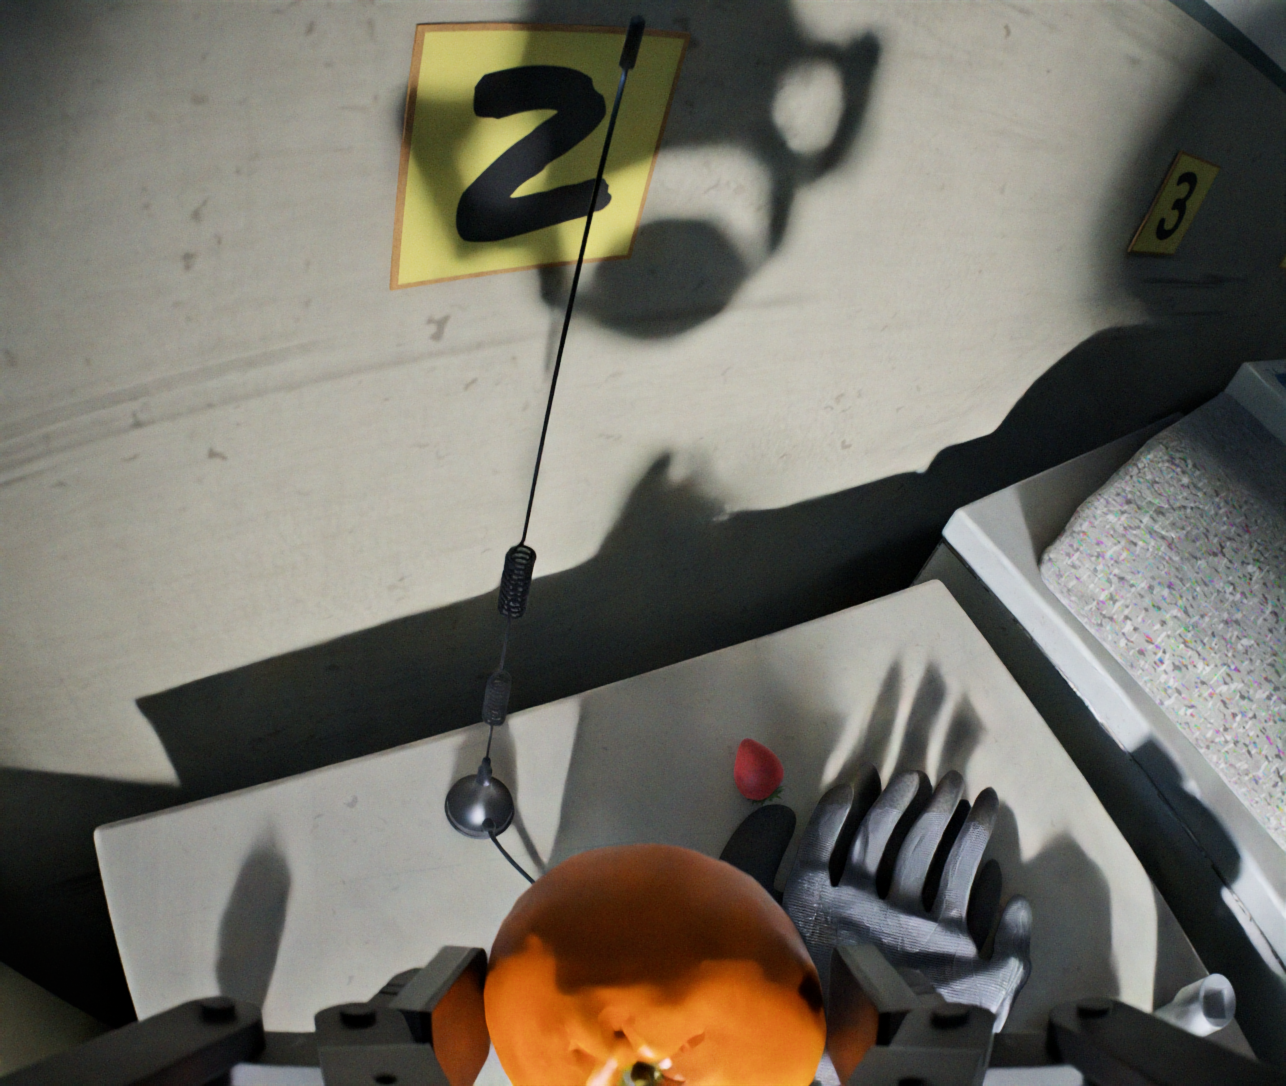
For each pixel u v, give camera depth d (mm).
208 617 357
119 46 163
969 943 337
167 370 256
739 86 289
